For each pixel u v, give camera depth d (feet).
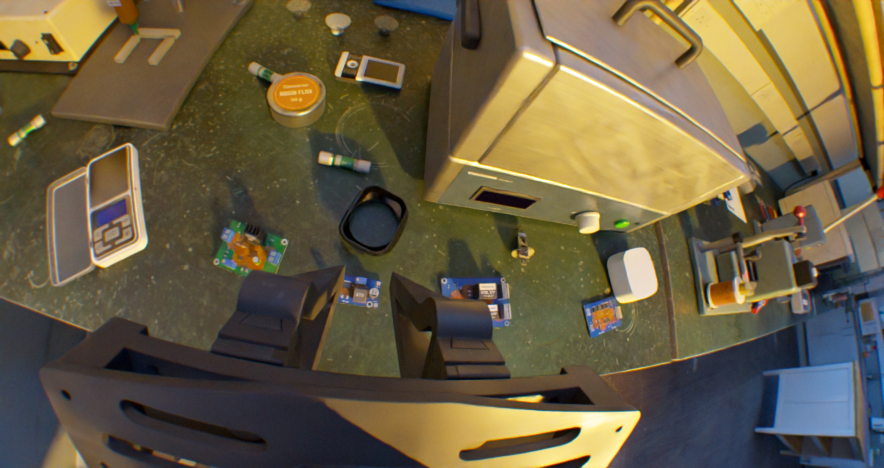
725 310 1.483
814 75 1.734
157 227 0.659
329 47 1.099
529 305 1.032
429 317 0.310
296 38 1.056
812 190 2.526
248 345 0.196
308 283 0.267
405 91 1.155
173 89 0.754
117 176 0.596
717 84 2.294
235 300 0.701
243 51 0.945
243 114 0.874
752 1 1.392
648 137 0.612
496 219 1.102
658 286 1.336
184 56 0.802
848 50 1.103
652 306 1.274
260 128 0.884
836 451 3.862
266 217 0.808
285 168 0.877
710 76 2.229
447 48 0.957
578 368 0.284
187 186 0.732
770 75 1.968
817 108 2.086
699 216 1.759
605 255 1.254
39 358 1.026
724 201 2.072
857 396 3.087
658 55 0.673
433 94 1.063
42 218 0.463
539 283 1.078
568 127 0.604
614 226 1.179
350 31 1.170
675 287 1.393
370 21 1.235
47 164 0.501
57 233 0.484
